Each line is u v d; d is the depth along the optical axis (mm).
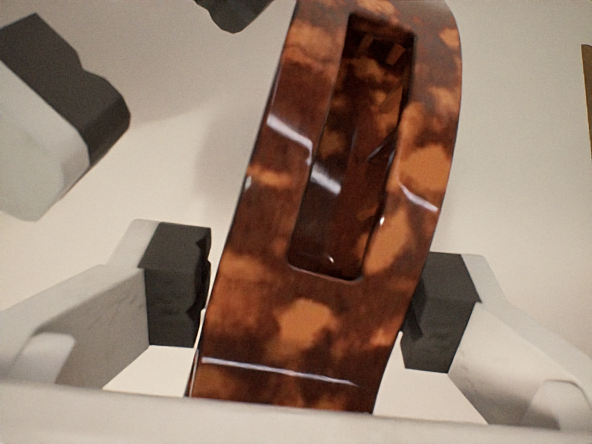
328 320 87
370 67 115
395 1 102
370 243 85
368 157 105
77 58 62
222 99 320
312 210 104
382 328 88
